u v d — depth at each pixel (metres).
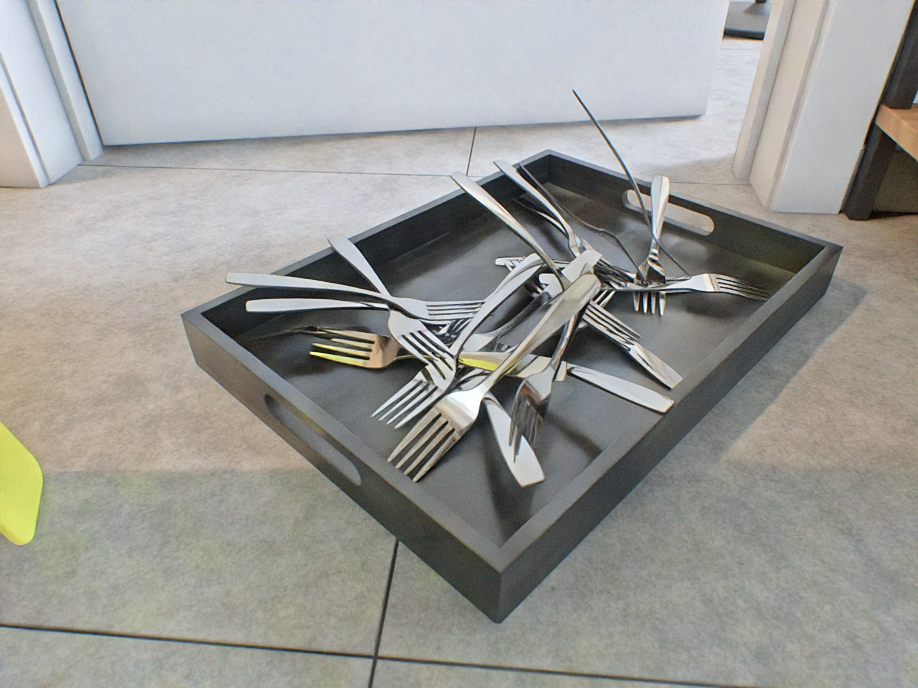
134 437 0.488
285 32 0.853
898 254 0.682
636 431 0.418
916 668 0.352
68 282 0.654
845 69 0.661
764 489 0.446
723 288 0.582
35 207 0.782
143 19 0.826
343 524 0.426
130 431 0.493
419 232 0.664
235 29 0.844
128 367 0.551
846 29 0.641
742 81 1.131
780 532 0.419
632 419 0.478
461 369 0.500
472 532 0.360
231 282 0.494
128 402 0.518
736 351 0.485
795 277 0.556
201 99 0.889
